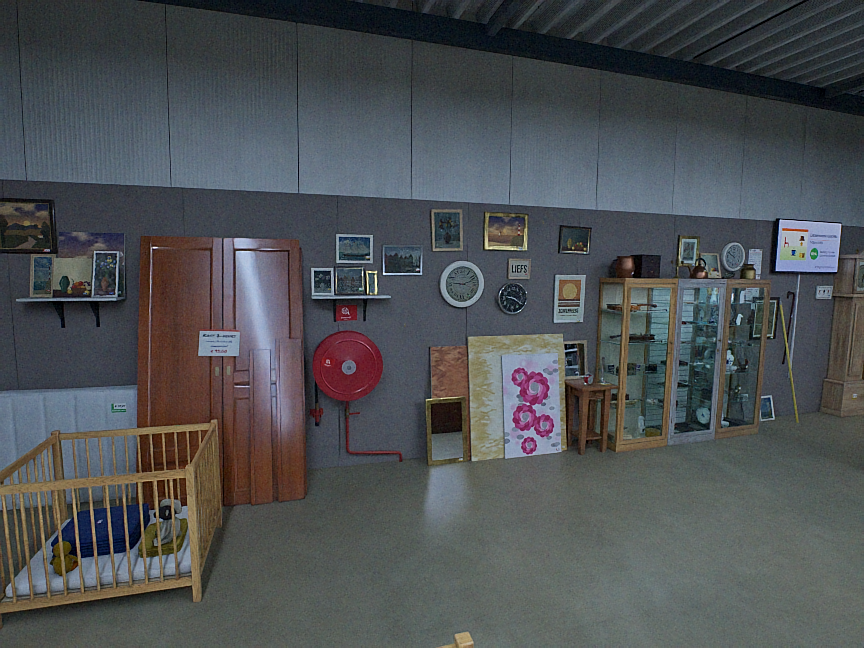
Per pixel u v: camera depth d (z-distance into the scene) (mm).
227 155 3780
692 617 2407
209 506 2944
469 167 4382
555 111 4576
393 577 2720
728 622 2369
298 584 2645
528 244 4564
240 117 3777
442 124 4265
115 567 2452
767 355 5654
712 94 5102
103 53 3458
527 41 4313
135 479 2341
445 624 2358
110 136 3529
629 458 4493
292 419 3684
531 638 2270
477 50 4287
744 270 5076
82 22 3398
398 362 4307
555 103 4568
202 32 3633
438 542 3080
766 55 4818
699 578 2720
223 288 3694
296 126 3908
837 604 2488
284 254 3873
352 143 4054
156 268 3582
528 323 4653
